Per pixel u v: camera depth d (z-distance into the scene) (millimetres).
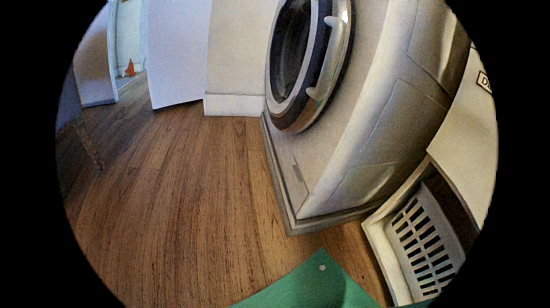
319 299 274
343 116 230
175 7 499
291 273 336
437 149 200
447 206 363
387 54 152
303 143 374
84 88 608
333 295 283
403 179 448
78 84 545
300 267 352
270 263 363
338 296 279
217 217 446
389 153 301
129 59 1400
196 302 225
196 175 554
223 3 527
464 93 127
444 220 194
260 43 711
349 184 338
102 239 227
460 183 141
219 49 684
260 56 758
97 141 517
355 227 486
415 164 399
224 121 877
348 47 184
